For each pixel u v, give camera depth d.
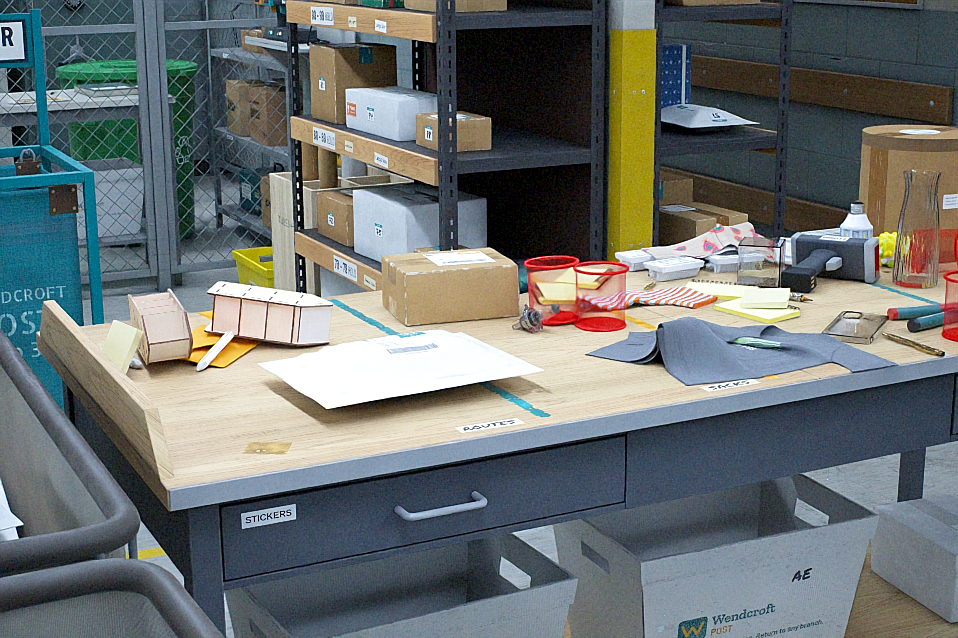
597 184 4.217
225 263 6.518
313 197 5.194
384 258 2.538
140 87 6.183
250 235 7.611
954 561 2.775
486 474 1.976
